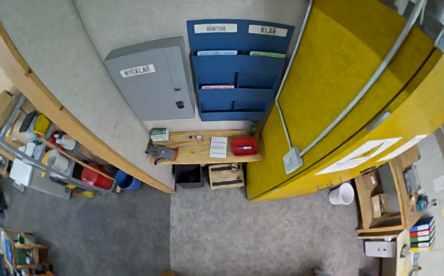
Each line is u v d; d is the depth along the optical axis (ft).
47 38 0.643
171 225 4.917
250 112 2.751
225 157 3.141
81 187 4.402
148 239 4.579
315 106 1.416
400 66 0.385
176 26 1.420
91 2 0.875
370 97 0.688
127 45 1.526
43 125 2.206
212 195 5.522
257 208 5.238
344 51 0.847
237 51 1.758
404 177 2.485
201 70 1.900
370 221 3.693
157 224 4.905
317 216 4.883
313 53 1.288
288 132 2.133
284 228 4.784
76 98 1.256
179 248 4.486
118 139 2.214
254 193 4.259
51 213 4.394
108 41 1.401
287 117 2.142
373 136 0.792
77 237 4.120
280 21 1.357
